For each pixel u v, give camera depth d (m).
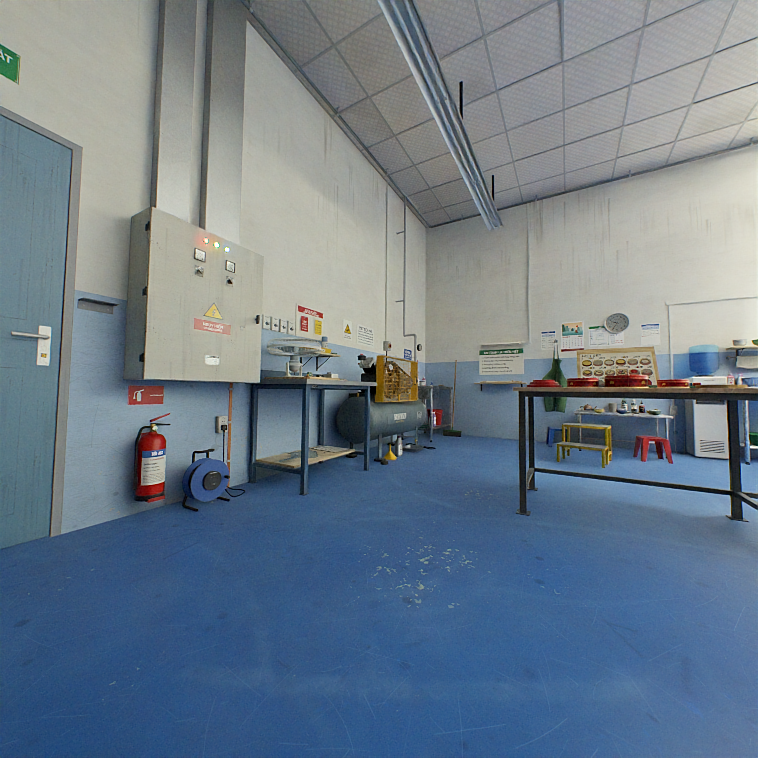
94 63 1.848
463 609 1.144
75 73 1.775
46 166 1.673
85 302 1.795
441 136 3.991
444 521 1.916
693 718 0.768
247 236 2.722
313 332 3.396
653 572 1.394
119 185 1.943
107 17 1.904
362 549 1.568
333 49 2.985
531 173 4.646
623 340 4.591
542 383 2.059
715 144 4.070
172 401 2.185
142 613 1.107
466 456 3.843
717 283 4.135
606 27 2.781
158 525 1.818
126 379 1.950
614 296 4.671
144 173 2.060
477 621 1.085
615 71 3.160
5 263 1.543
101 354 1.855
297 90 3.262
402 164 4.492
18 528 1.569
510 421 5.294
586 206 4.899
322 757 0.679
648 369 2.186
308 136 3.393
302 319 3.236
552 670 0.897
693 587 1.289
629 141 4.044
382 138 4.031
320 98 3.492
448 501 2.265
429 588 1.264
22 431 1.585
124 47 1.976
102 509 1.849
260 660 0.920
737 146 4.092
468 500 2.290
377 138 4.032
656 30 2.800
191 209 2.316
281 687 0.837
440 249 6.045
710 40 2.874
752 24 2.752
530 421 2.594
